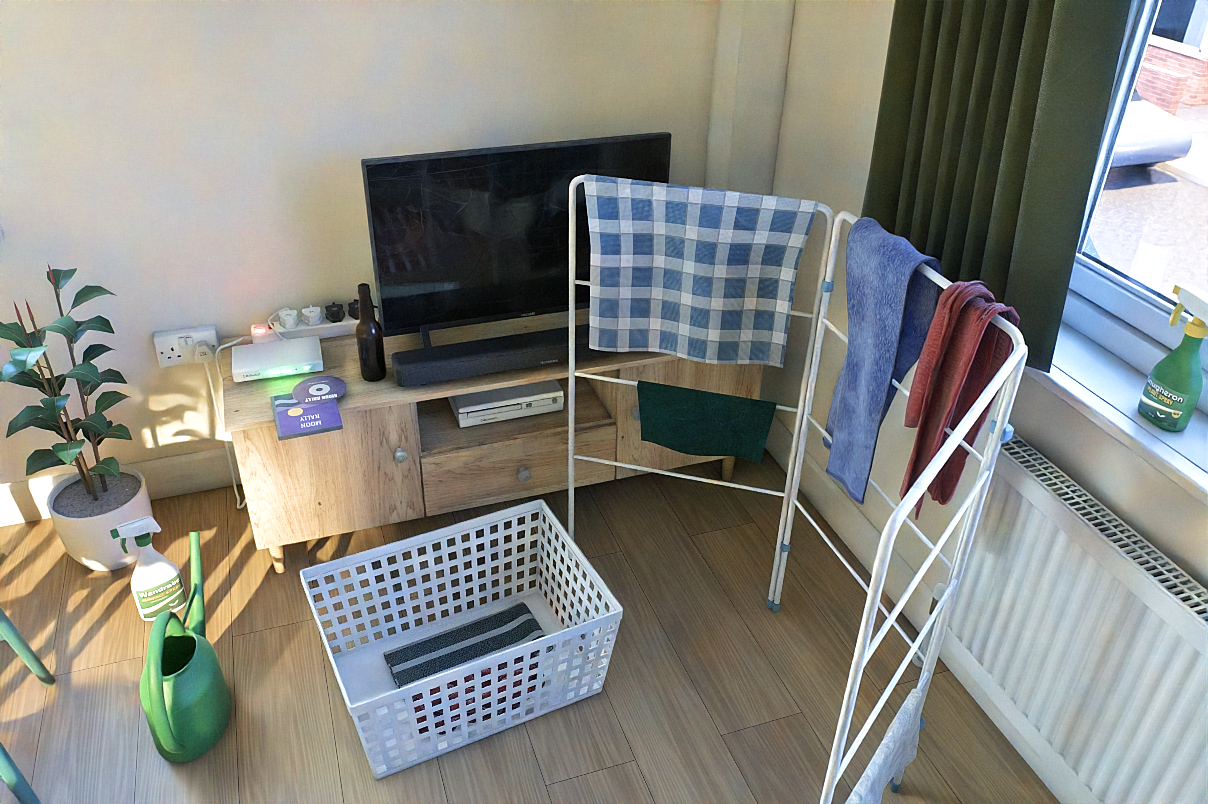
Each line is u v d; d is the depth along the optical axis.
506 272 2.370
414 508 2.390
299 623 2.272
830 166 2.345
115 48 2.071
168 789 1.899
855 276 1.727
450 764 1.959
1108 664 1.619
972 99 1.657
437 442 2.367
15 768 1.720
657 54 2.473
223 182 2.286
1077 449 1.736
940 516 2.156
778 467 2.821
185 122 2.191
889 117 1.905
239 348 2.303
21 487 2.503
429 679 1.809
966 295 1.463
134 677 2.129
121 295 2.344
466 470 2.382
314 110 2.269
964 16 1.628
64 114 2.104
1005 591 1.846
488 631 2.245
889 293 1.637
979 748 2.016
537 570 2.343
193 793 1.892
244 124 2.235
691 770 1.958
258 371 2.232
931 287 1.611
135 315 2.381
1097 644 1.635
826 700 2.113
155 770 1.934
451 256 2.300
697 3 2.438
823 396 2.556
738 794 1.914
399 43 2.254
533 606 2.328
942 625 1.677
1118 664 1.600
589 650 2.002
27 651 2.022
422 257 2.277
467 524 2.195
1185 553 1.553
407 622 2.282
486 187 2.239
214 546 2.490
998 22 1.587
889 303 1.641
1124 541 1.580
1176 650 1.488
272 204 2.350
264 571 2.416
